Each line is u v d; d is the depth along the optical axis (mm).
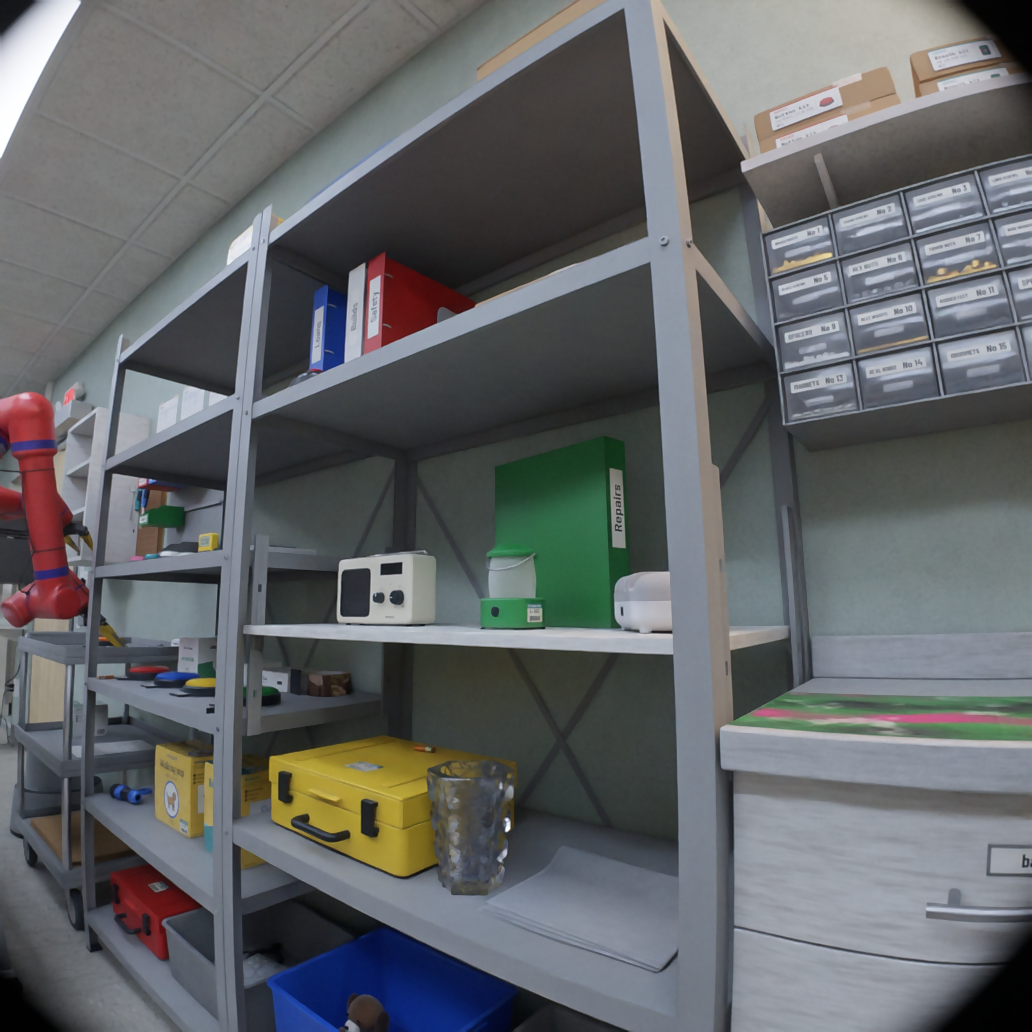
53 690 3252
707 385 1005
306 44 1669
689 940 499
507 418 1235
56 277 2868
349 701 1322
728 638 582
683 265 594
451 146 977
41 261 2701
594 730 1070
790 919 475
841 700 619
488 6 1546
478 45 1546
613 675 1061
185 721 1160
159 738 2125
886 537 817
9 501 2025
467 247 1273
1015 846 379
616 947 615
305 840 949
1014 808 387
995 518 731
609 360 949
